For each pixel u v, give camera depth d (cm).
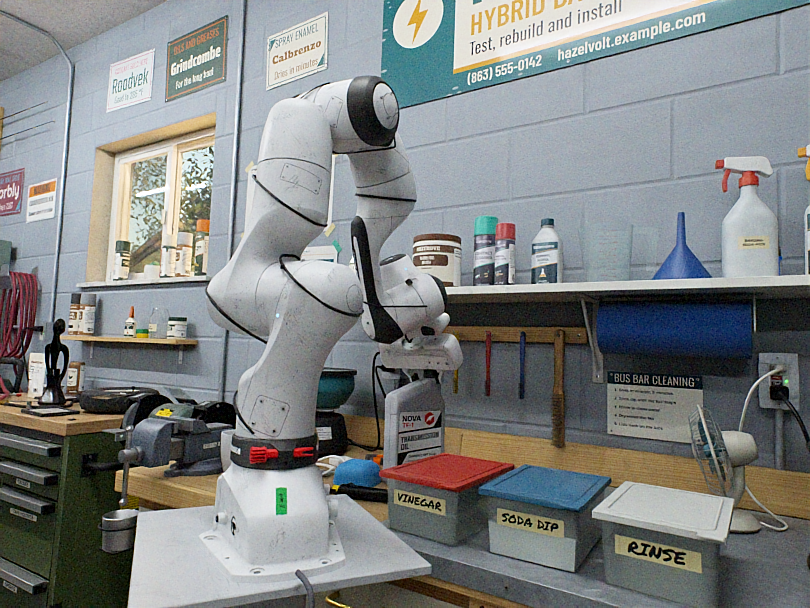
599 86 140.0
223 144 219.0
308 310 70.7
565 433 136.9
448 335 120.8
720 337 105.7
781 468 111.7
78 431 172.6
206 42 229.9
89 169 272.6
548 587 72.6
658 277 114.4
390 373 160.9
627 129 135.4
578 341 135.0
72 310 253.8
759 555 87.9
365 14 184.6
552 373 139.9
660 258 128.7
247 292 75.3
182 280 221.9
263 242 77.3
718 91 125.5
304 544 65.5
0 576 177.5
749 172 111.3
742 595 72.9
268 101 207.0
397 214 98.9
